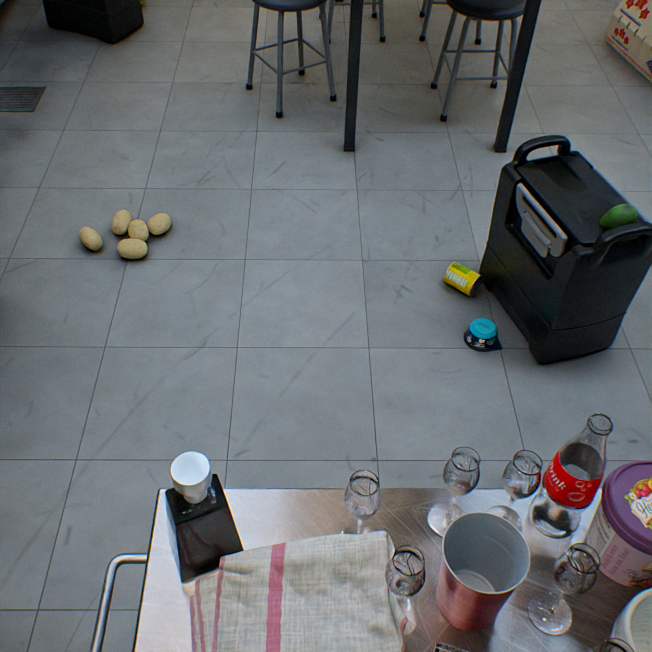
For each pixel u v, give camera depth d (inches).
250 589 32.22
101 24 137.39
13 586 66.77
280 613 31.68
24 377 83.55
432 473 75.48
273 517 35.22
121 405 80.99
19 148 115.23
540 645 31.24
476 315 91.18
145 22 146.27
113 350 86.51
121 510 72.17
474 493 36.25
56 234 100.95
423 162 113.88
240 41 141.11
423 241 100.84
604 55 138.91
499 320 90.63
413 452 77.21
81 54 136.76
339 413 80.58
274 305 91.97
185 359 85.68
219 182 109.67
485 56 138.07
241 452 76.96
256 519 35.14
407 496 36.09
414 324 89.99
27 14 148.14
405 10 151.50
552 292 79.02
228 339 87.93
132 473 75.06
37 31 143.01
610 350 87.43
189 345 87.19
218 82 130.19
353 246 99.94
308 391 82.64
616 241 73.91
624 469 32.17
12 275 95.19
